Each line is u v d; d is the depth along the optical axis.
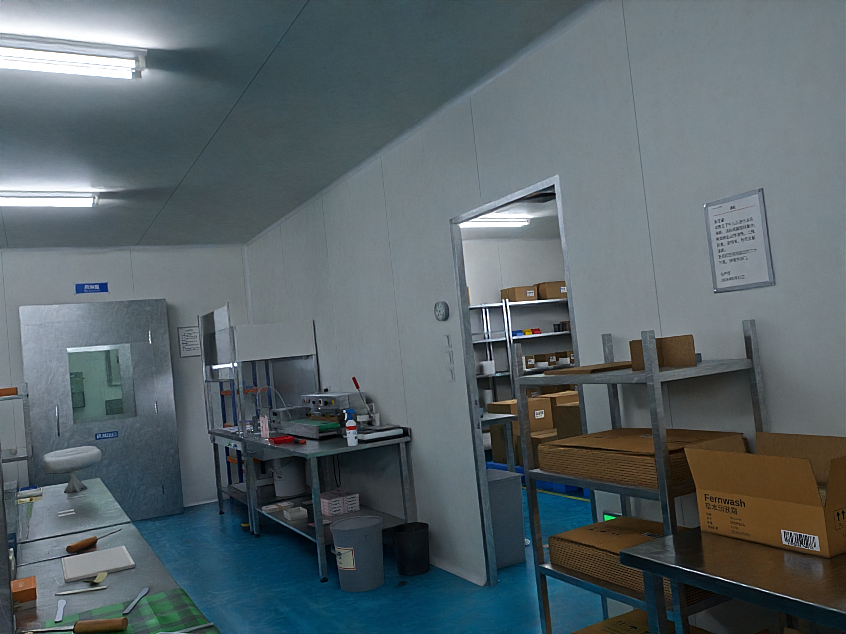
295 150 4.689
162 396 7.166
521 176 3.547
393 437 4.804
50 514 3.396
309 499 5.882
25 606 1.963
